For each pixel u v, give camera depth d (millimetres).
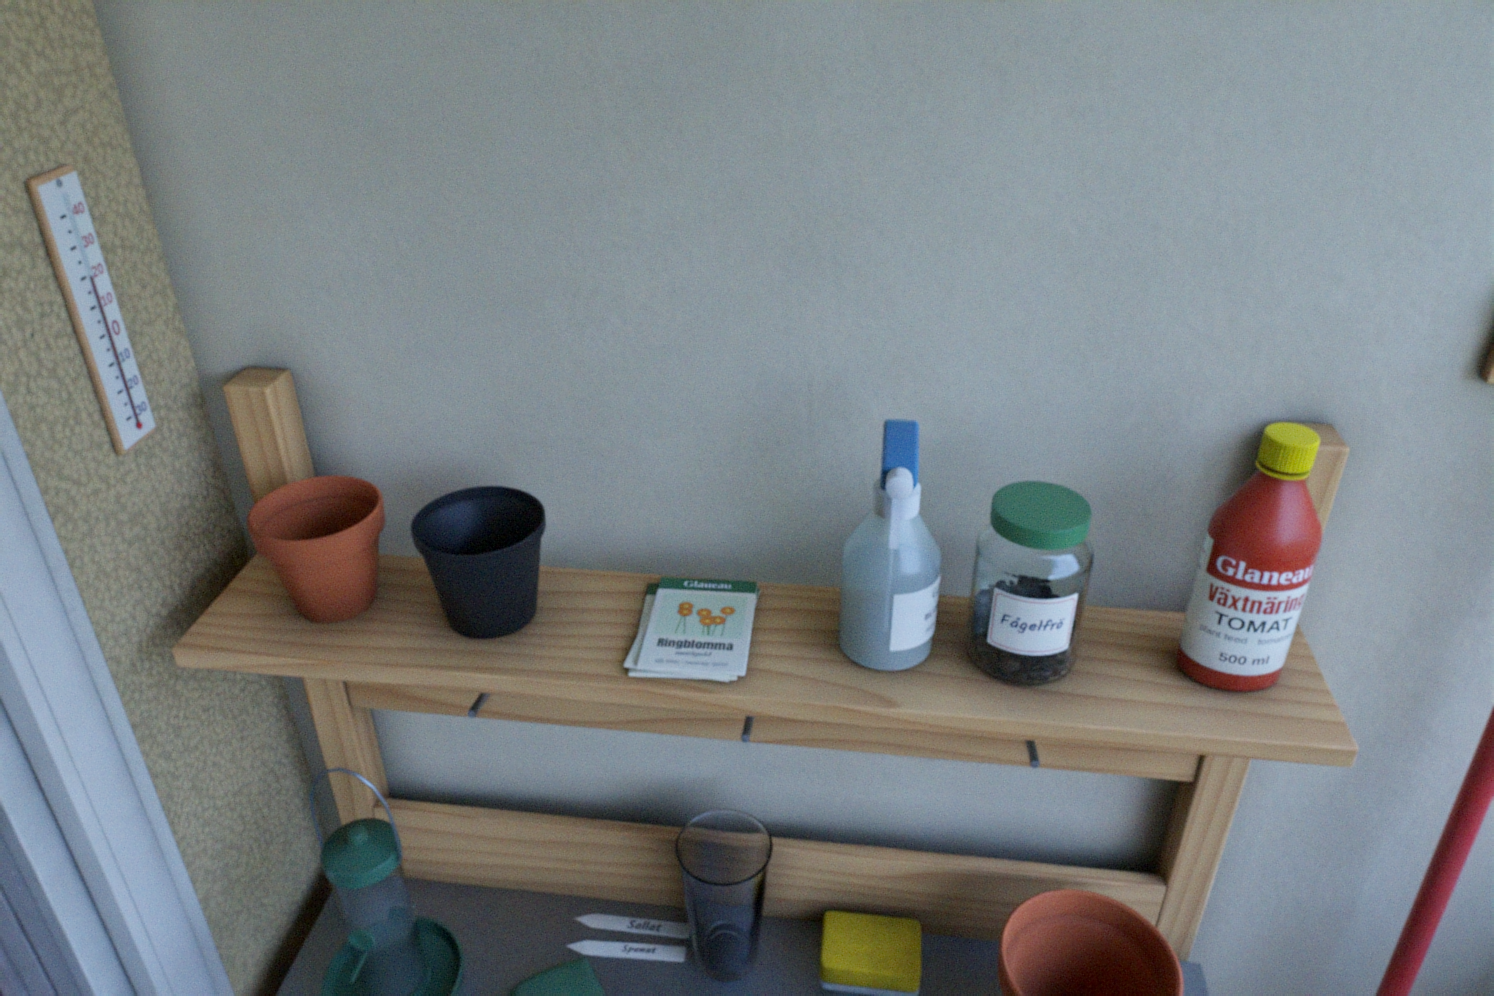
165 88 822
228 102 821
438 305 883
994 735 789
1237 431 849
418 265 868
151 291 880
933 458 895
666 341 873
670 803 1140
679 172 803
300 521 896
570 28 762
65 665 833
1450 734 968
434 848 1154
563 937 1119
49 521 788
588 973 1064
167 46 805
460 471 963
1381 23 696
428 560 825
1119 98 739
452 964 1087
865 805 1105
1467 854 936
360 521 902
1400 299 782
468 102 797
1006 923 973
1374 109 722
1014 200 782
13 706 805
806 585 918
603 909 1148
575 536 982
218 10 787
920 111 760
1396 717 966
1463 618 907
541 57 775
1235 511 746
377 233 859
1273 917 1110
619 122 791
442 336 897
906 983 1047
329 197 849
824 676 820
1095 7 713
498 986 1073
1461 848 931
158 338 893
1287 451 713
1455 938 1092
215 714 1005
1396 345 799
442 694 1047
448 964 1087
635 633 865
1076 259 798
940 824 1105
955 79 746
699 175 802
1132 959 986
